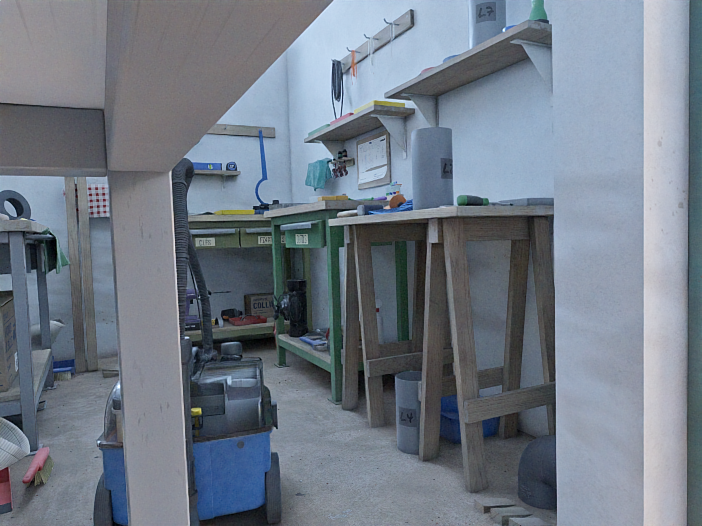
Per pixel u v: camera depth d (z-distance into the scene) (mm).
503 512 1277
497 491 1424
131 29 131
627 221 952
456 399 2044
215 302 3565
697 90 954
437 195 1539
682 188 971
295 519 1316
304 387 2471
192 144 290
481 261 1986
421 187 1552
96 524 1162
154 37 137
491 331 1958
